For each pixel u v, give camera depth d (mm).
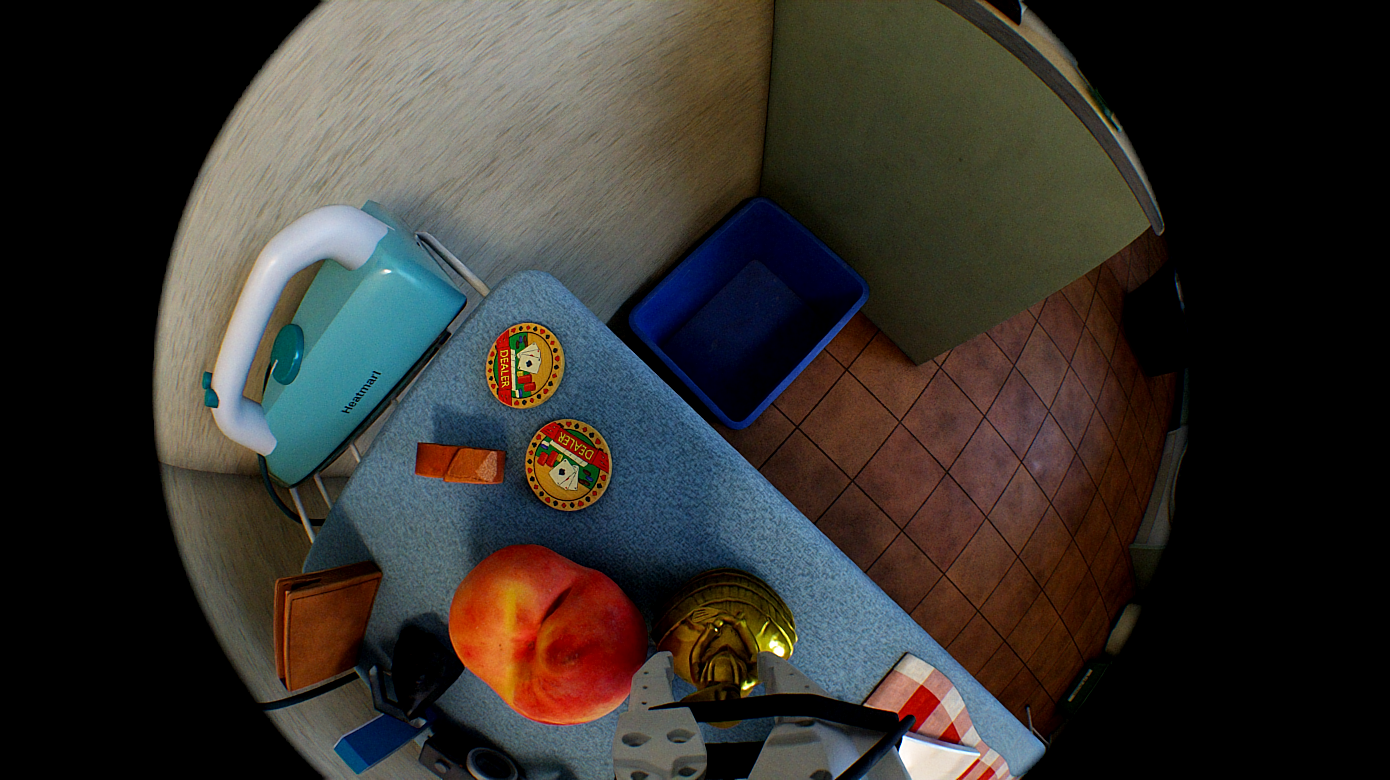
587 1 287
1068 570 861
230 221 168
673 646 166
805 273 980
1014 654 848
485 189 399
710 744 78
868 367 1053
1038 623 851
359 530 245
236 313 149
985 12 209
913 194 594
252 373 275
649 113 496
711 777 67
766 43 523
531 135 389
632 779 61
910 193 598
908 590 950
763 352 1090
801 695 84
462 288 484
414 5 174
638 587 220
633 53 388
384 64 202
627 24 344
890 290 882
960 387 1012
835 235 889
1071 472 915
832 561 210
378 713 259
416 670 191
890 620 199
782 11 450
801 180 817
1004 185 417
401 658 198
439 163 327
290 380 205
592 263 684
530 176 436
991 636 880
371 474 250
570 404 239
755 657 152
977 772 157
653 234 767
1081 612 812
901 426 1020
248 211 182
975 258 580
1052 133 277
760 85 616
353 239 192
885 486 1003
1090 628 780
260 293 154
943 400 1014
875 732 72
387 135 259
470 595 159
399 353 248
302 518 275
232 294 209
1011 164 378
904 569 961
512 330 245
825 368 1067
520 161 407
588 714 146
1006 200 433
